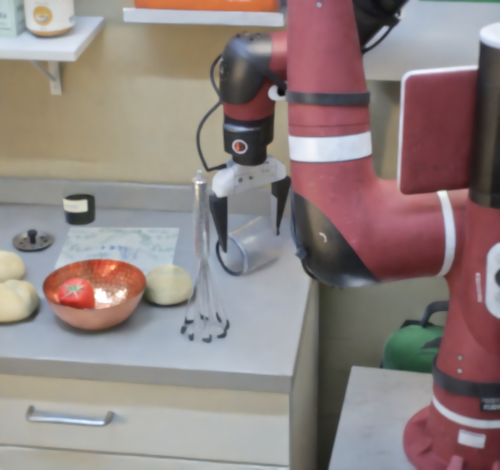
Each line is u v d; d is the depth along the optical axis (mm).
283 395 1801
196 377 1781
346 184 1508
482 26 1890
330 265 1534
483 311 1532
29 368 1815
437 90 1438
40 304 1948
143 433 1870
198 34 2118
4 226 2208
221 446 1860
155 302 1924
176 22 1993
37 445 1910
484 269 1510
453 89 1442
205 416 1838
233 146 1867
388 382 1830
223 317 1905
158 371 1785
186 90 2170
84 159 2262
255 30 2100
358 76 1497
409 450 1661
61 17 1991
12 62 2191
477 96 1440
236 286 1995
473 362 1560
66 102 2213
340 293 2318
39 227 2202
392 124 2145
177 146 2223
